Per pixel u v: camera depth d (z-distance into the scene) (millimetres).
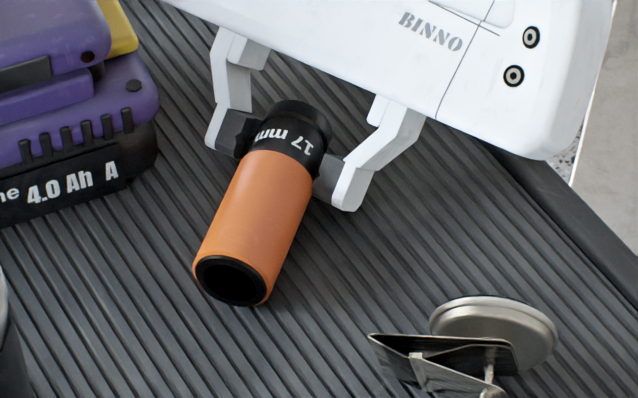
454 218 597
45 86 558
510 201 603
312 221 596
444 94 552
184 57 661
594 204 814
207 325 564
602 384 544
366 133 628
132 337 559
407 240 589
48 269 581
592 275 576
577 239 585
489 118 544
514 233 590
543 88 533
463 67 550
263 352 555
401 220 597
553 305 567
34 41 545
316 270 580
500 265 580
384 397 540
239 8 591
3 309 360
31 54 545
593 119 857
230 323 563
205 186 609
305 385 545
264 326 563
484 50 547
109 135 578
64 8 555
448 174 612
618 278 570
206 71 654
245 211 558
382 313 565
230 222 555
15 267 582
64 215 600
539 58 534
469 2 553
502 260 581
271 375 547
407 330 560
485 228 593
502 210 600
